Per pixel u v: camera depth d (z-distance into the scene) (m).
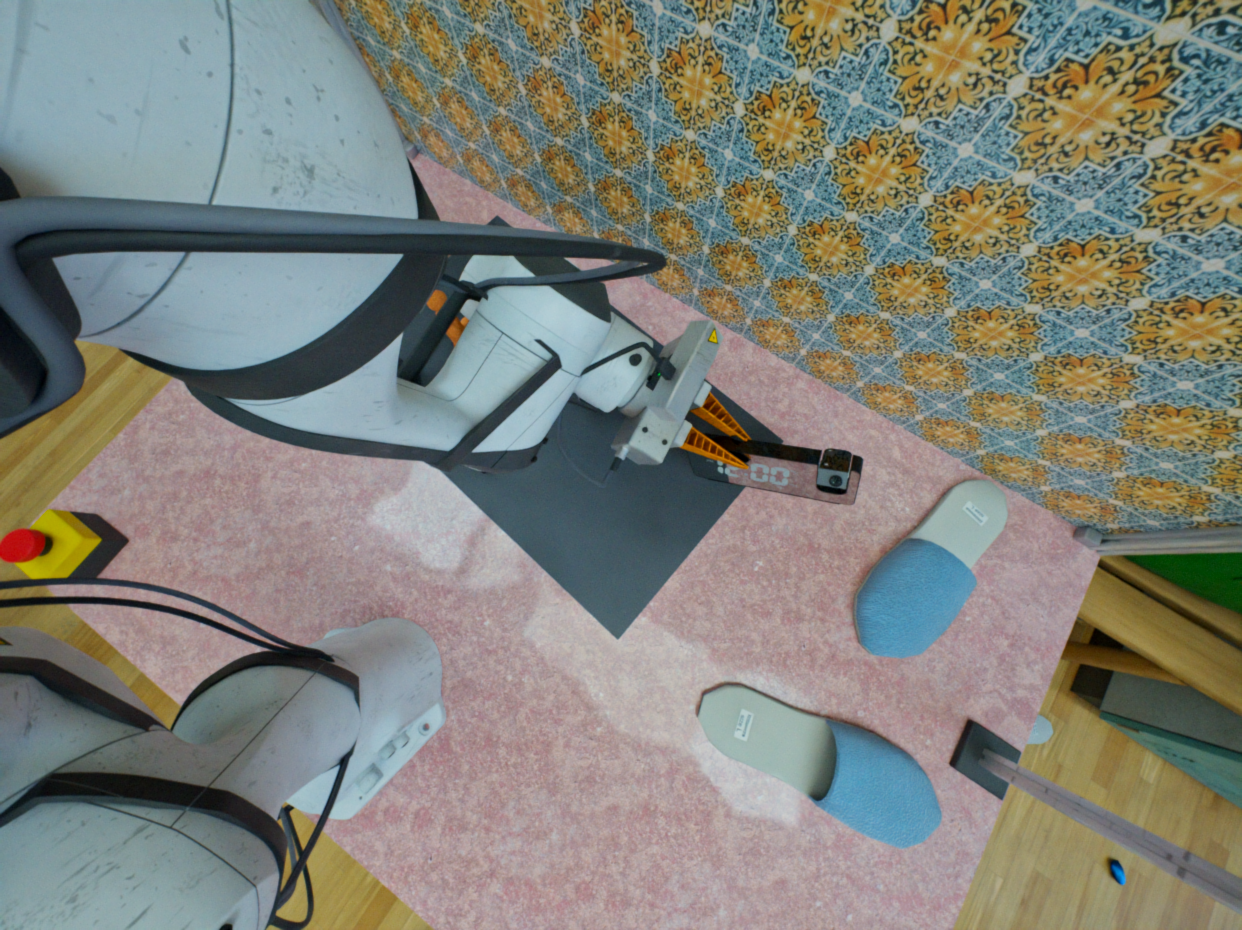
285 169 0.099
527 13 0.422
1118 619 0.842
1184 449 0.413
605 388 0.421
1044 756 1.182
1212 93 0.235
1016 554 0.586
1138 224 0.297
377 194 0.125
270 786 0.281
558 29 0.418
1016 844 1.135
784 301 0.551
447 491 0.612
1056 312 0.375
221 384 0.138
